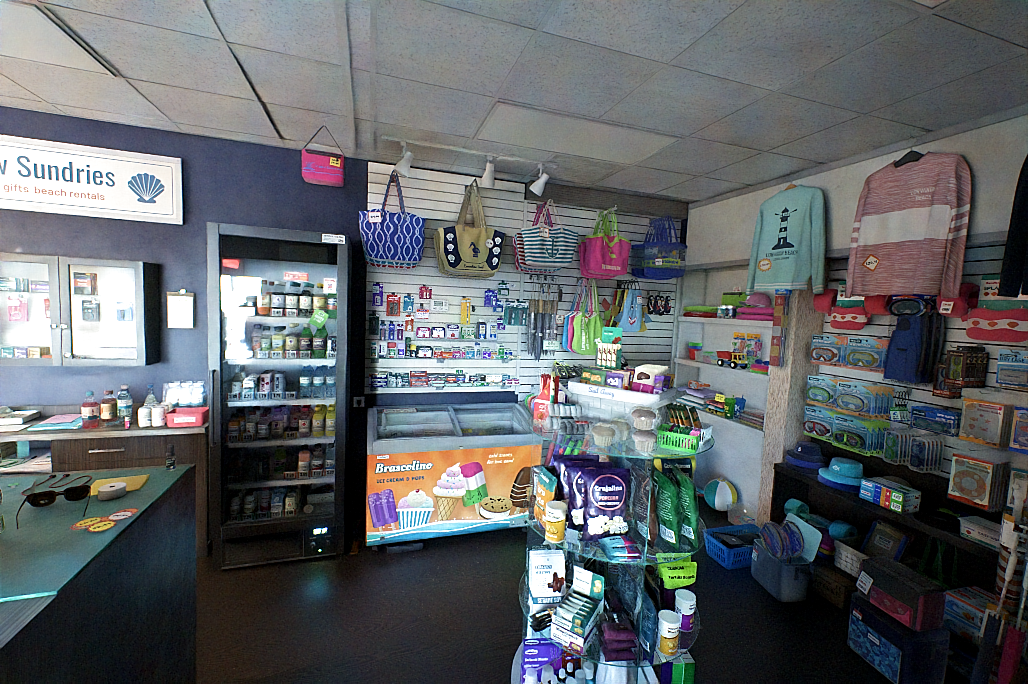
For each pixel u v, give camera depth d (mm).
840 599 2766
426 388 3738
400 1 1619
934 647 2139
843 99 2190
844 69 1930
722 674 2217
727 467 4191
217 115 2744
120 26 1878
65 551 1169
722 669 2248
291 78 2236
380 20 1734
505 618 2533
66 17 1838
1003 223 2183
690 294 4446
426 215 3609
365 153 3312
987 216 2239
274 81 2277
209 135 3099
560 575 1921
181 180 3064
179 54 2071
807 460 3101
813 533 2841
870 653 2302
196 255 3155
